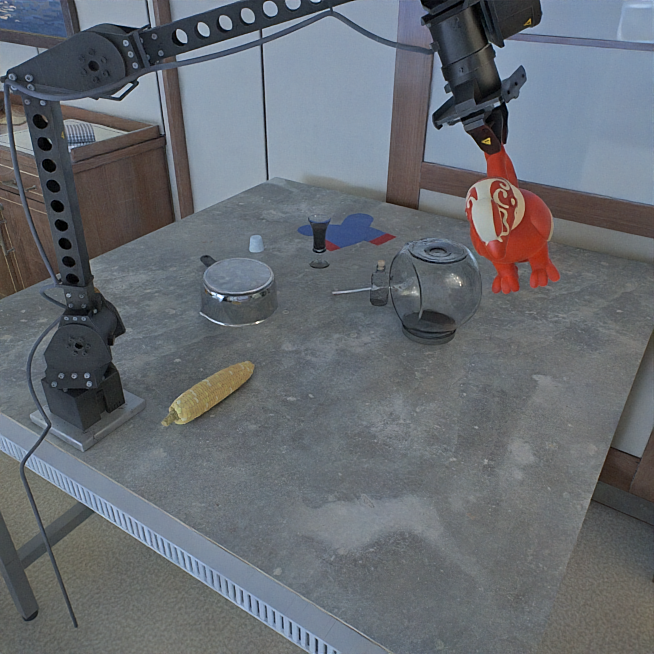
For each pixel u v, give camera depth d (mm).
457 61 706
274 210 1776
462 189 1752
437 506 854
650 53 1376
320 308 1308
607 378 1109
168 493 869
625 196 1535
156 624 1626
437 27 697
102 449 943
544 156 1600
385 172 1925
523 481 896
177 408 964
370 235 1628
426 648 685
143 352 1163
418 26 1617
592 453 946
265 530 817
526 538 811
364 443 959
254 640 1591
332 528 820
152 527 823
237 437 967
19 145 2279
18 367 1119
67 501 1974
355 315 1285
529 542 806
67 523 1634
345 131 1940
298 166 2106
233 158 2257
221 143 2257
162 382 1085
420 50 710
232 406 1031
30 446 952
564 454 944
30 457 955
